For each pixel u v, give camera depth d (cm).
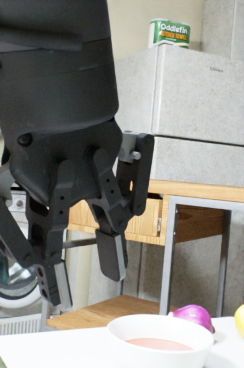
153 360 59.0
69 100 25.9
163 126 216.0
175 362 59.1
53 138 28.5
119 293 205.2
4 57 25.4
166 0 286.9
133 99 237.0
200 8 298.2
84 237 272.4
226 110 231.3
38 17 24.2
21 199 270.1
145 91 226.4
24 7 24.1
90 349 73.3
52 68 25.2
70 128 26.5
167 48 214.5
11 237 27.9
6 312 272.0
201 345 67.7
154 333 72.3
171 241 139.8
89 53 25.8
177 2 290.5
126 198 34.7
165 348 68.4
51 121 26.1
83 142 30.0
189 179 224.1
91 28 25.6
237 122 234.8
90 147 30.3
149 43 253.9
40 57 24.9
